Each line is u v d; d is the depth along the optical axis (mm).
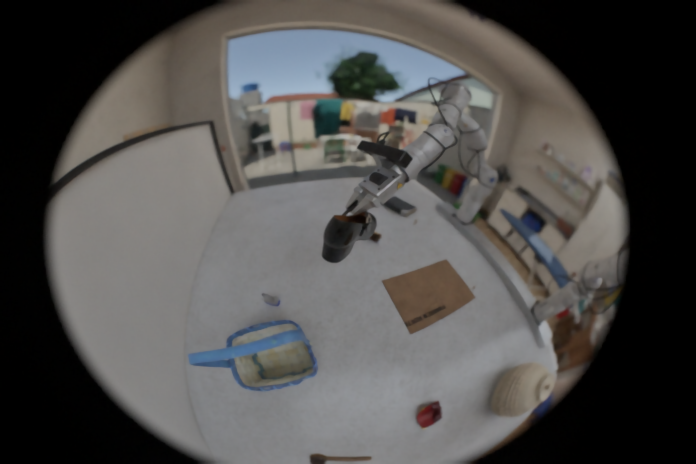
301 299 446
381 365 296
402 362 297
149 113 333
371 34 435
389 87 5746
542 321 221
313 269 530
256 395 209
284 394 226
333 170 3574
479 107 1564
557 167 705
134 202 210
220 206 782
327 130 2356
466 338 316
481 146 387
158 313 232
